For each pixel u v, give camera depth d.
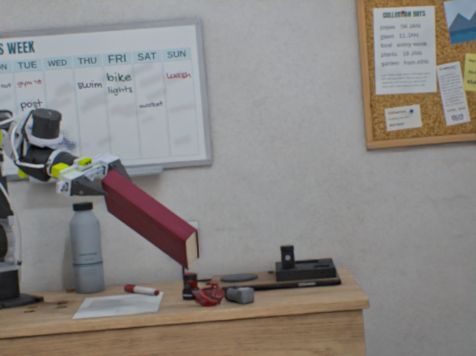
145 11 2.883
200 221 2.927
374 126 2.906
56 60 2.877
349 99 2.909
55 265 2.930
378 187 2.928
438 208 2.935
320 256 2.940
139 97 2.888
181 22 2.875
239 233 2.931
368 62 2.893
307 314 2.487
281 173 2.921
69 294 2.830
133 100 2.888
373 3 2.881
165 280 2.938
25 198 2.915
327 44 2.897
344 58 2.901
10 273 2.770
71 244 2.827
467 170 2.928
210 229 2.929
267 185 2.923
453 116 2.905
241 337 2.488
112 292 2.809
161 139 2.897
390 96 2.900
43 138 2.467
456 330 2.960
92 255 2.812
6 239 2.748
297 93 2.906
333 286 2.654
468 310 2.957
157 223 2.372
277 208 2.928
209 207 2.925
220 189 2.922
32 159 2.484
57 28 2.883
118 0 2.880
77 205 2.812
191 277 2.610
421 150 2.922
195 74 2.885
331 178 2.924
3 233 2.748
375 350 2.961
